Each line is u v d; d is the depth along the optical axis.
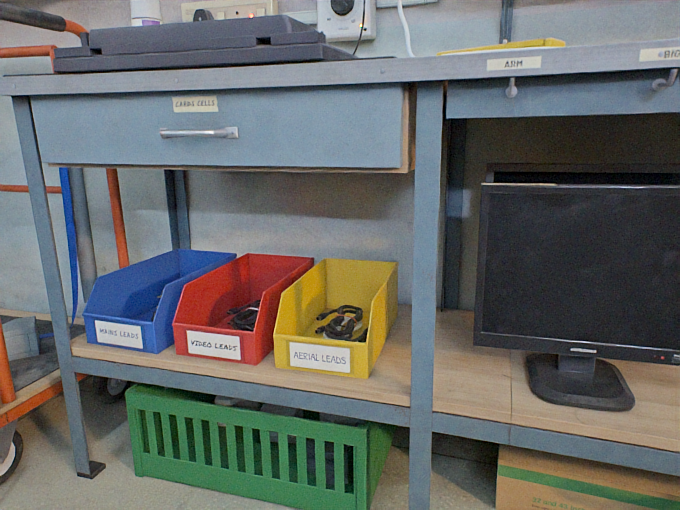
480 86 0.652
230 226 1.316
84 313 1.002
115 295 1.079
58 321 0.992
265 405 1.187
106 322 0.987
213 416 0.976
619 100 0.609
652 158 0.985
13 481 1.080
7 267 1.604
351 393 0.830
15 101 0.891
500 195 0.768
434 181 0.699
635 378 0.848
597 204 0.736
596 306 0.772
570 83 0.620
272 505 0.991
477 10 1.015
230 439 0.983
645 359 0.771
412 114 0.724
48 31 1.341
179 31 0.769
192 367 0.922
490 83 0.648
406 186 1.146
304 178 1.219
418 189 0.709
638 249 0.737
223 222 1.320
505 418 0.757
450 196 1.110
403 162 0.710
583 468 0.919
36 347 1.206
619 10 0.944
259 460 1.109
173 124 0.789
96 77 0.789
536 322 0.802
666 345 0.760
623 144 0.994
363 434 0.886
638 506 0.880
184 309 0.974
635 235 0.734
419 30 1.057
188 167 0.821
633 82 0.601
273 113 0.733
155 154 0.813
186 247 1.363
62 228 1.495
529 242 0.774
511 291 0.800
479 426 0.770
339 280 1.149
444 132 1.091
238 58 0.704
